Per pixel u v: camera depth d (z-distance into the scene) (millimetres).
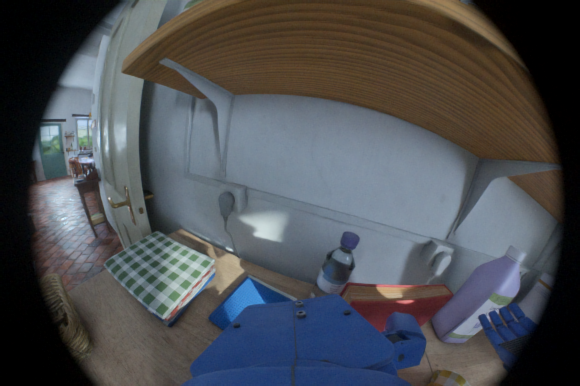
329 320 63
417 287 142
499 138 92
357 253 344
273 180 340
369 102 209
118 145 290
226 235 439
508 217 181
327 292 255
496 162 142
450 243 262
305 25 78
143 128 415
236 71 176
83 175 748
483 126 99
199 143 360
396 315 65
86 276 510
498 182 177
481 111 81
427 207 263
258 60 145
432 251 254
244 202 360
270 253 413
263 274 372
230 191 329
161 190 481
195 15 58
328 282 249
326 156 293
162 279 209
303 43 105
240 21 74
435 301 122
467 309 160
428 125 193
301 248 380
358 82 159
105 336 82
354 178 292
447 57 54
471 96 74
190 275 250
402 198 276
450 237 257
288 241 383
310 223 350
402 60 86
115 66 196
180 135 370
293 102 271
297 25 79
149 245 269
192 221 471
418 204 268
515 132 60
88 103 1729
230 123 315
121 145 253
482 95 62
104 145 377
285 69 165
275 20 75
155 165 450
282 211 359
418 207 270
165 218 532
